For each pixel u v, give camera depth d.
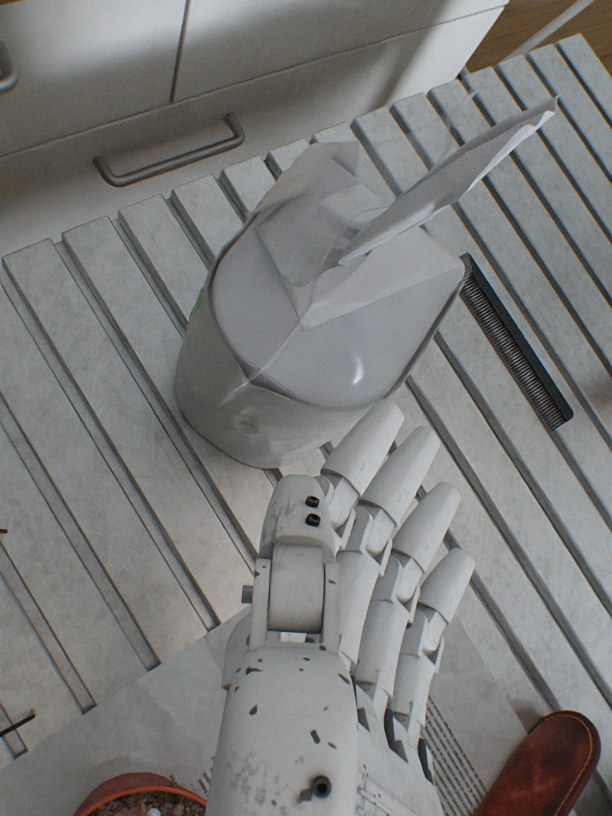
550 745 0.471
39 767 0.406
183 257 0.515
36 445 0.451
